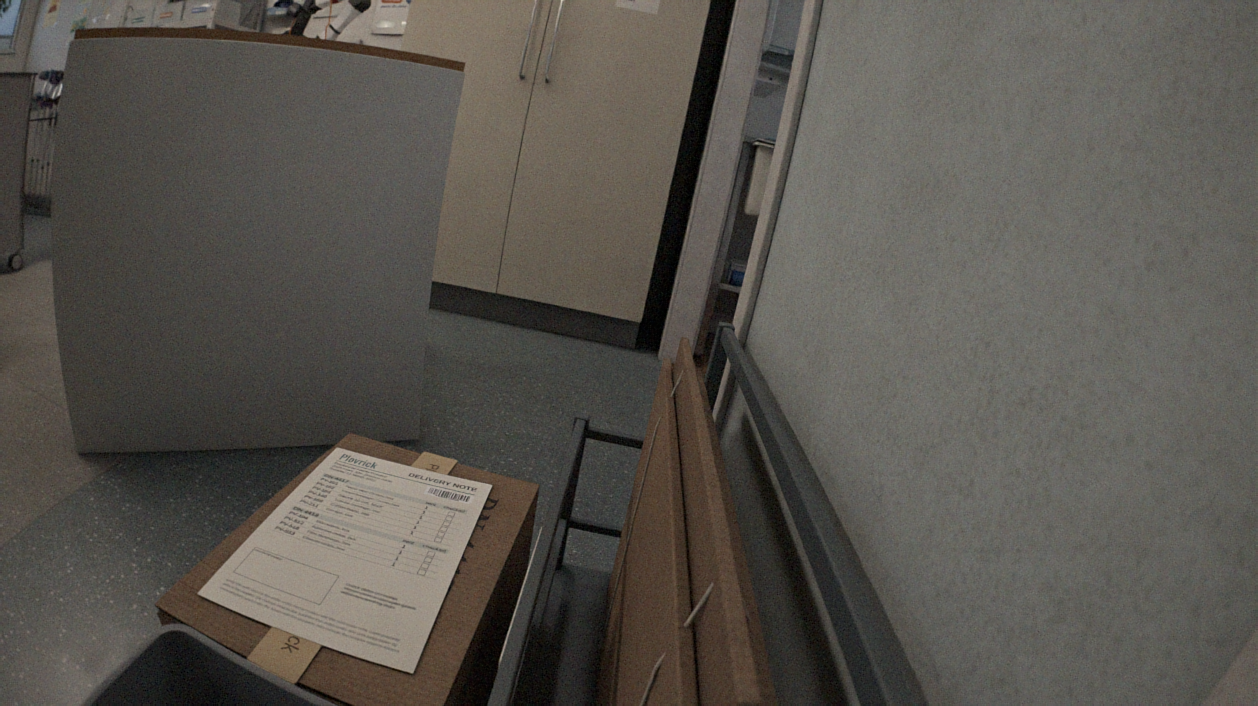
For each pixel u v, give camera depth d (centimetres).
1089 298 15.0
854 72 43.7
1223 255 9.1
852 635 20.0
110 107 56.8
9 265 131.2
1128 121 12.9
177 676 27.3
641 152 184.6
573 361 184.2
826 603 23.3
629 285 198.7
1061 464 15.1
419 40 173.6
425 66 86.8
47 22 204.7
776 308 58.7
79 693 33.0
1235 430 8.2
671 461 41.6
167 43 58.9
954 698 16.7
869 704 16.9
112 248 65.2
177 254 73.2
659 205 189.9
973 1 23.5
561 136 183.8
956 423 22.4
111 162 60.3
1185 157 10.4
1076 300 15.7
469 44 174.2
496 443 120.8
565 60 175.6
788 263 57.1
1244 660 5.3
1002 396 19.4
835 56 50.1
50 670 32.6
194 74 64.1
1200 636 7.5
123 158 61.5
